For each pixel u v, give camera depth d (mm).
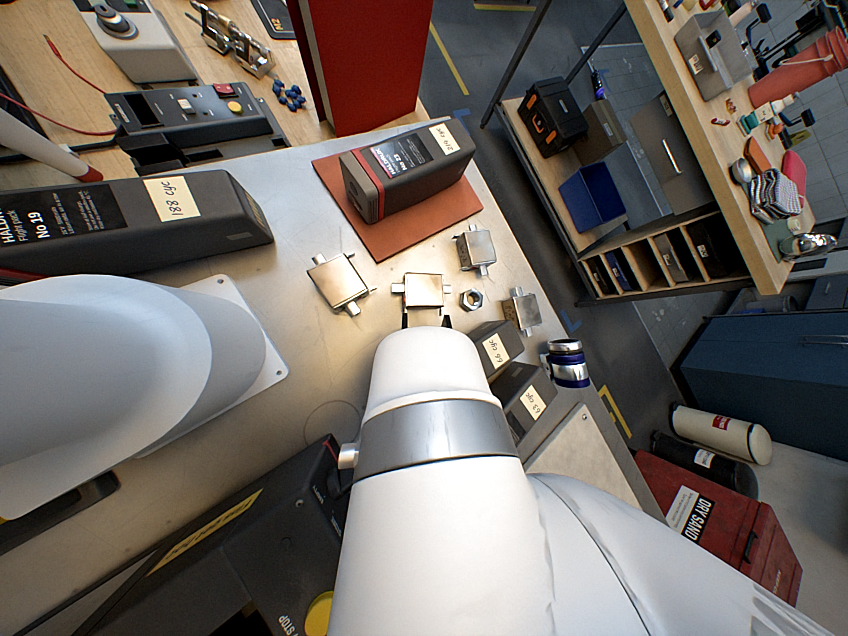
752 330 1760
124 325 115
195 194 160
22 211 129
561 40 1994
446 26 1527
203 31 328
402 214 266
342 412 223
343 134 385
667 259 1039
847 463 1294
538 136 1350
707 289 957
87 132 282
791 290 2088
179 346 132
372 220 240
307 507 137
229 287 200
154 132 274
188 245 176
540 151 1390
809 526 1173
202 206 161
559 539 60
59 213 135
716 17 834
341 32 264
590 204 1279
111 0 272
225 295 199
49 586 149
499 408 92
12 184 257
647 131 866
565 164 1474
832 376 1231
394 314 255
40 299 116
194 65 336
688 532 1084
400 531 54
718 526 1053
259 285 213
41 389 81
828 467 1317
